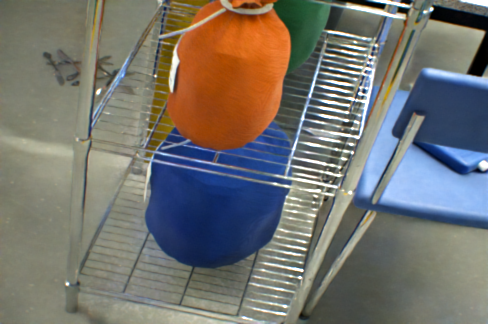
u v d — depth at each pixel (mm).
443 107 1594
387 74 1419
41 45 2796
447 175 1930
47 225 2264
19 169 2393
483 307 2252
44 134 2504
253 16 1497
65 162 2435
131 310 2108
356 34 3063
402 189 1879
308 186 2490
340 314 2180
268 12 1517
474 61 2830
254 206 1913
